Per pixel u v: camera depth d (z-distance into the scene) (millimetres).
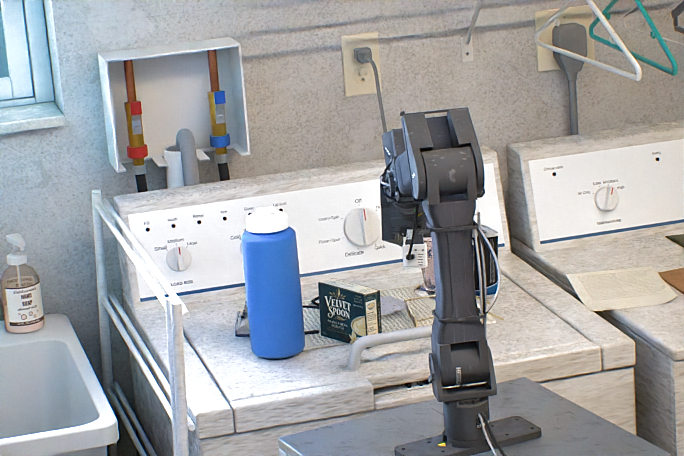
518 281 3345
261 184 3412
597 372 3010
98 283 3474
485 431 2644
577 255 3464
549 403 2823
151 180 3554
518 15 3669
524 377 2934
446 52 3648
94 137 3507
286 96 3585
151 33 3491
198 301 3370
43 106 3552
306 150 3620
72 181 3515
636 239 3532
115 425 2993
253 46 3546
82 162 3512
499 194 3510
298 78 3583
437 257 2632
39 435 2961
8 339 3424
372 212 3439
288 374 2977
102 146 3515
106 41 3472
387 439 2736
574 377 3001
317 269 3425
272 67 3565
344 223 3434
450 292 2632
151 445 3239
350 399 2903
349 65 3598
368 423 2800
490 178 3506
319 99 3604
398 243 3080
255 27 3539
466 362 2651
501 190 3512
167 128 3535
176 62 3511
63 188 3514
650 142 3561
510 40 3677
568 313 3157
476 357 2654
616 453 2626
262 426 2876
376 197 3455
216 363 3051
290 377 2963
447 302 2634
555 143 3538
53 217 3522
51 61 3566
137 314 3326
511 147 3545
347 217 3430
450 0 3626
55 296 3557
